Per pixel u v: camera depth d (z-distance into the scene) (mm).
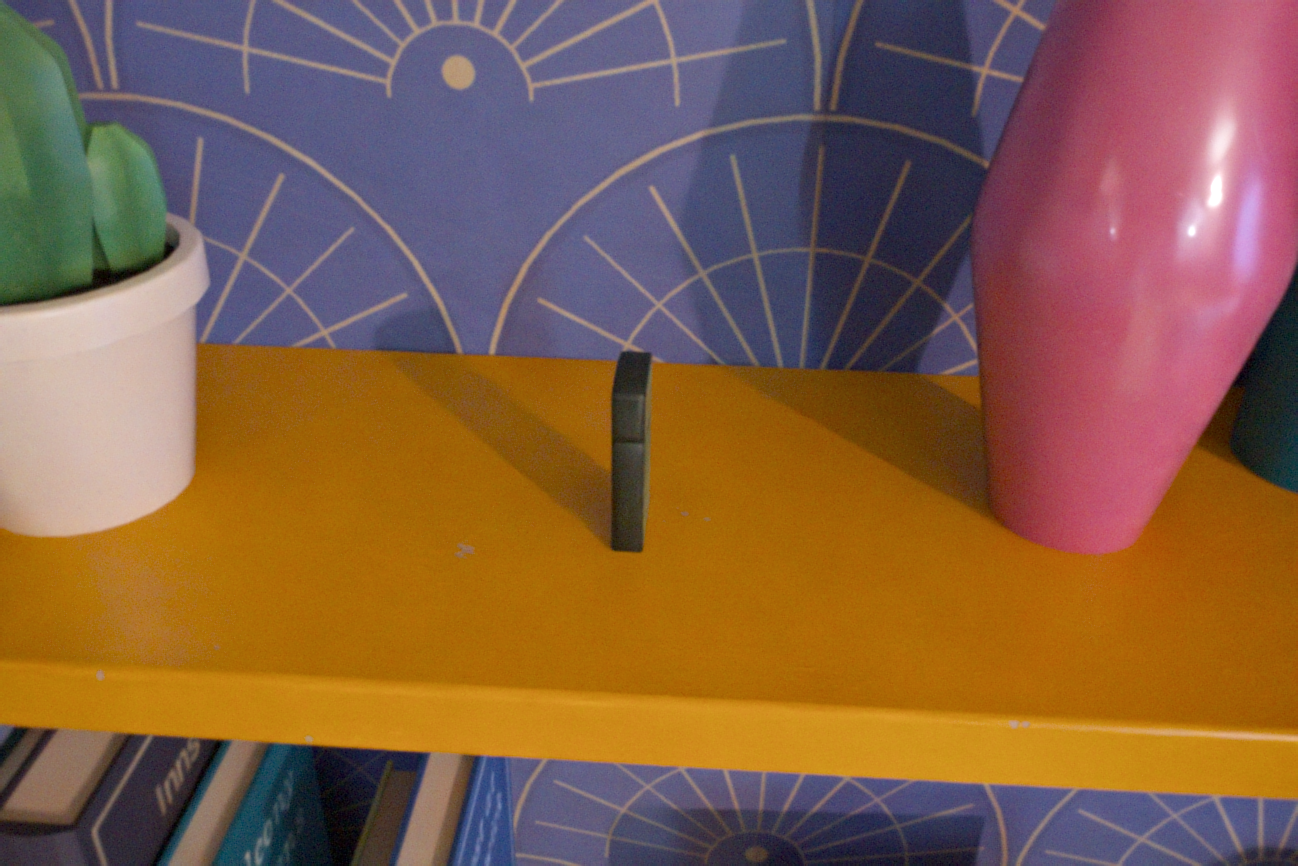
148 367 335
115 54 416
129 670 297
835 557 346
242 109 423
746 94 410
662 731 295
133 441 342
